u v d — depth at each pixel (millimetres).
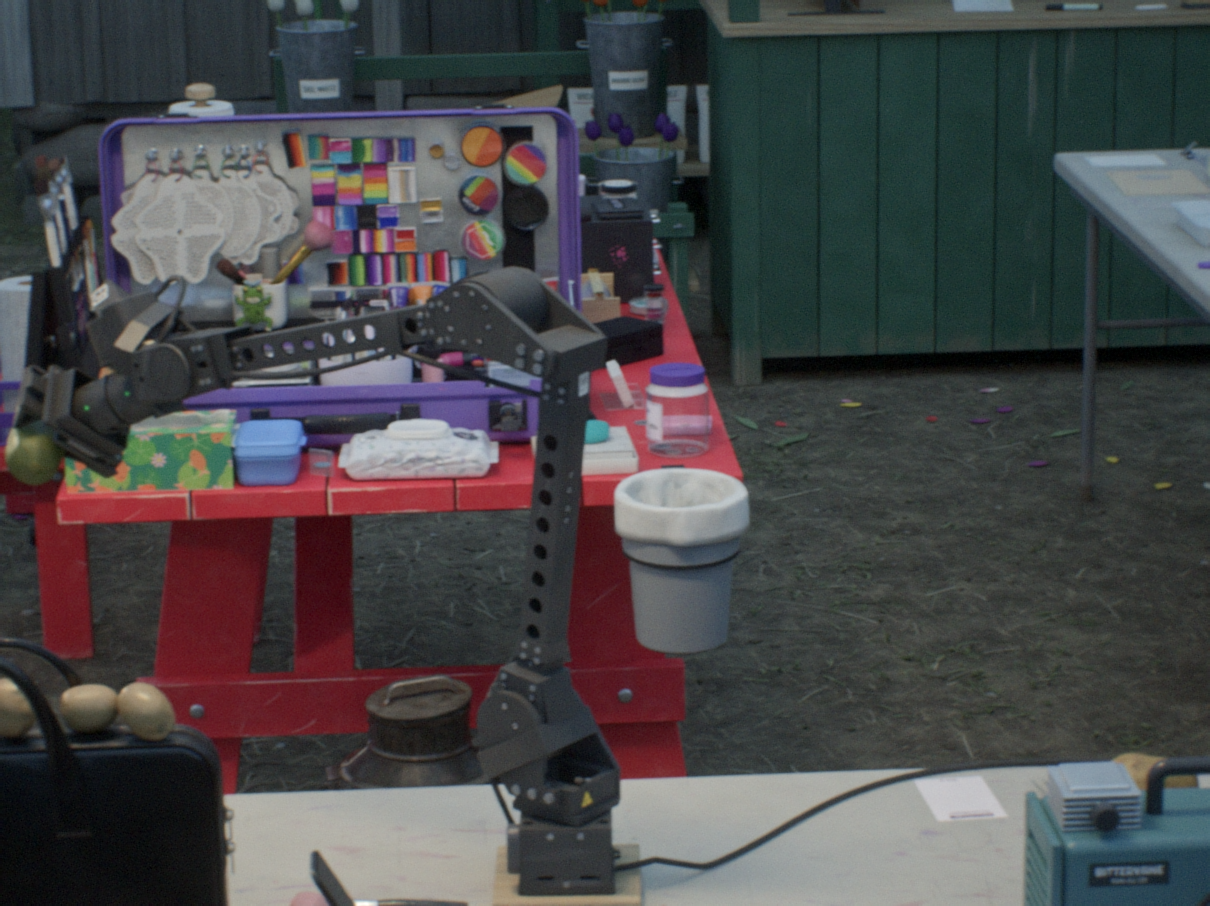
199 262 4730
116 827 2606
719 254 7998
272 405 4440
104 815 2603
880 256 7651
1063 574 6223
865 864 3015
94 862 2612
